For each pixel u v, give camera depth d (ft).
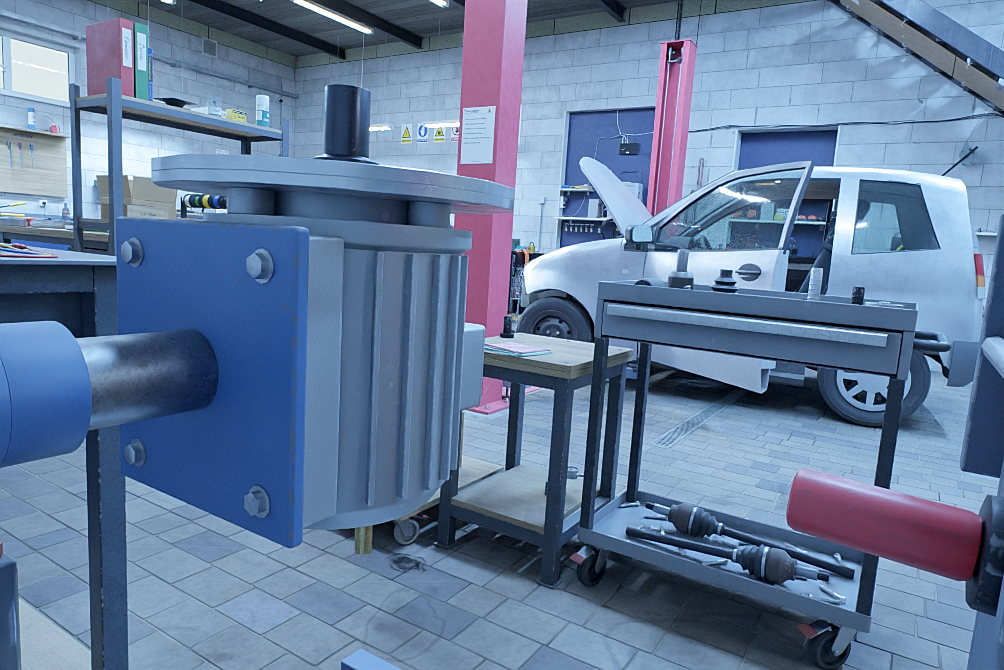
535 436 10.487
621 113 25.309
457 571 6.017
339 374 1.717
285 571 5.824
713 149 23.264
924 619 5.702
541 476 7.147
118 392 1.476
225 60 30.903
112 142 8.895
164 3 27.226
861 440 11.521
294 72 34.255
